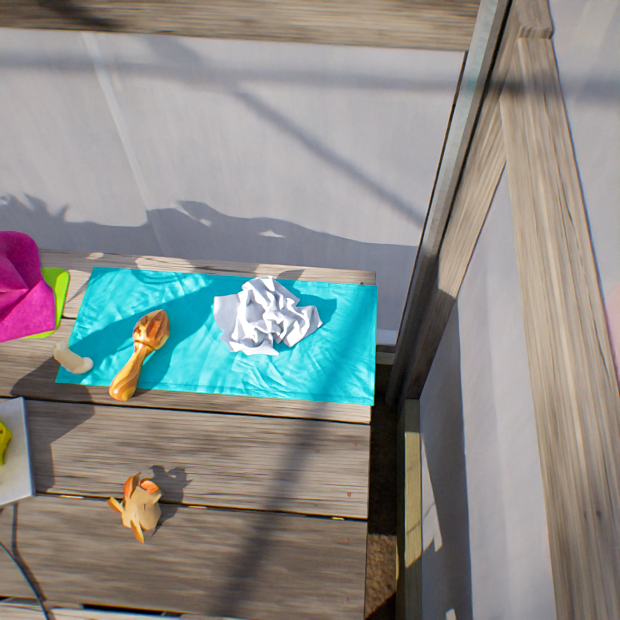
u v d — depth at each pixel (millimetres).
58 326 1002
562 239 545
